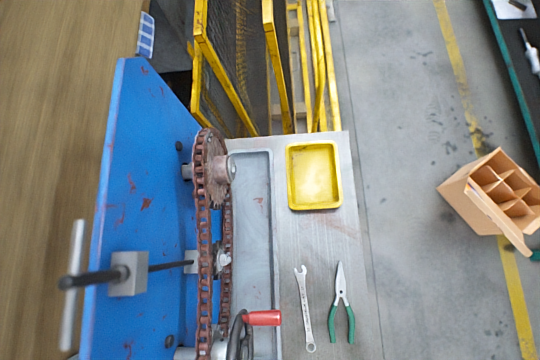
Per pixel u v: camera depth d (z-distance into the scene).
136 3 0.592
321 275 0.525
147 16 0.647
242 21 0.890
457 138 1.376
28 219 0.319
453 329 1.149
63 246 0.368
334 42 1.592
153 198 0.293
